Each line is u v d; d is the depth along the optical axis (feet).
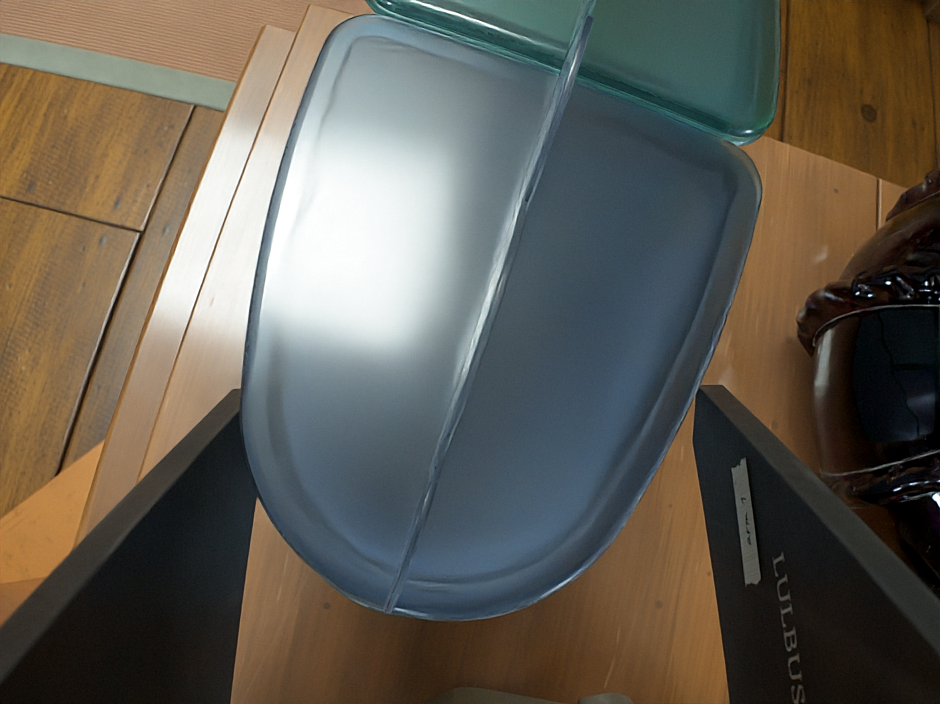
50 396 3.028
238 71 3.520
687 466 0.801
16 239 3.170
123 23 3.502
